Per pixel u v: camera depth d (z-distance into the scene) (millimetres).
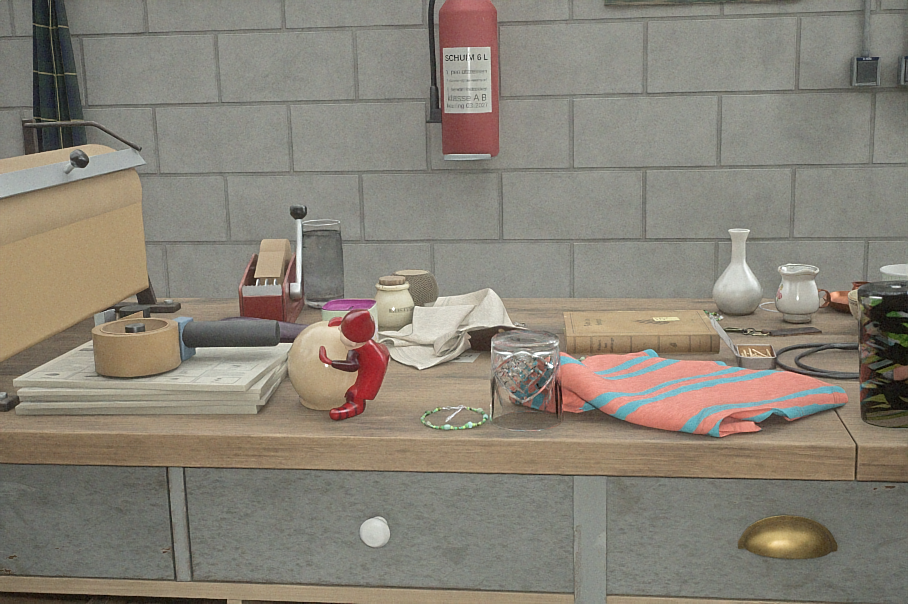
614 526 1284
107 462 1303
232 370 1392
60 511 1368
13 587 1398
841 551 1257
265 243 1815
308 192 3376
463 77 3088
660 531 1278
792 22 3107
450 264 3367
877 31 3085
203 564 1359
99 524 1365
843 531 1252
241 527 1342
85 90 3399
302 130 3339
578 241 3306
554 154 3262
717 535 1271
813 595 1271
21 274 1486
